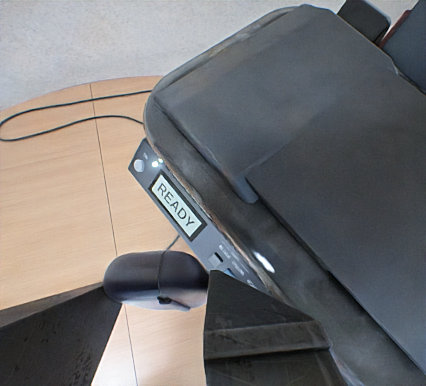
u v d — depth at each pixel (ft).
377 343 0.505
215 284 0.283
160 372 1.051
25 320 0.194
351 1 0.826
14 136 1.349
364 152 0.591
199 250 0.761
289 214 0.541
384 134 0.608
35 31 1.198
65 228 1.214
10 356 0.178
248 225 0.569
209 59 0.702
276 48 0.671
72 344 0.255
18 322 0.187
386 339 0.507
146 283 0.301
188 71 0.687
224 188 0.591
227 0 1.310
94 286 0.327
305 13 0.735
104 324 0.329
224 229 0.599
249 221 0.570
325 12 0.716
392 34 0.861
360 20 0.828
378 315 0.483
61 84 1.516
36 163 1.307
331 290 0.531
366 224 0.538
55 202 1.250
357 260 0.514
